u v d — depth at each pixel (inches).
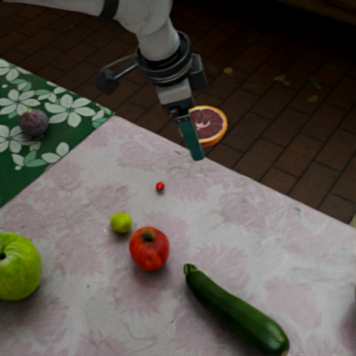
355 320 31.78
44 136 42.79
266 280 33.68
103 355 30.31
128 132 43.22
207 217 37.17
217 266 34.40
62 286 33.40
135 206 37.87
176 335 31.13
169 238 35.94
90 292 33.11
